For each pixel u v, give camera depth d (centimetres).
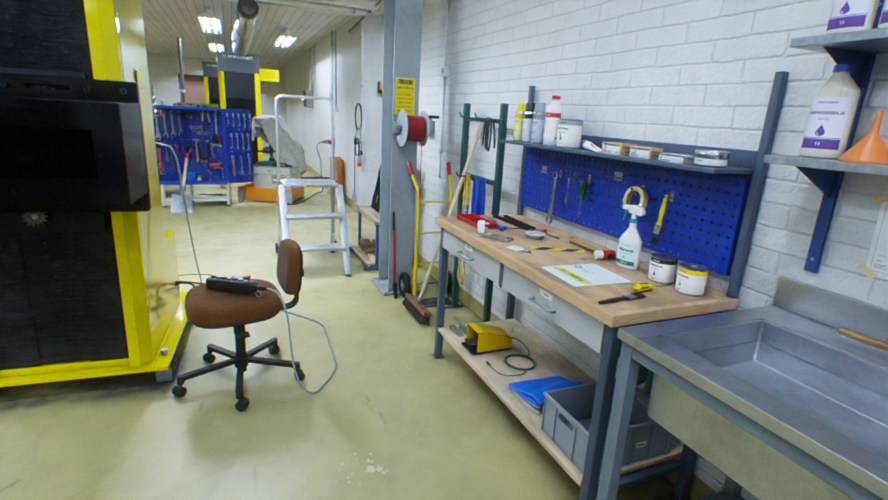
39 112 172.4
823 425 94.5
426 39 426.6
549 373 244.4
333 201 481.9
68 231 217.3
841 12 124.1
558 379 232.6
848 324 139.4
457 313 363.2
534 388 222.0
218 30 783.5
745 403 101.2
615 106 221.2
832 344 131.5
